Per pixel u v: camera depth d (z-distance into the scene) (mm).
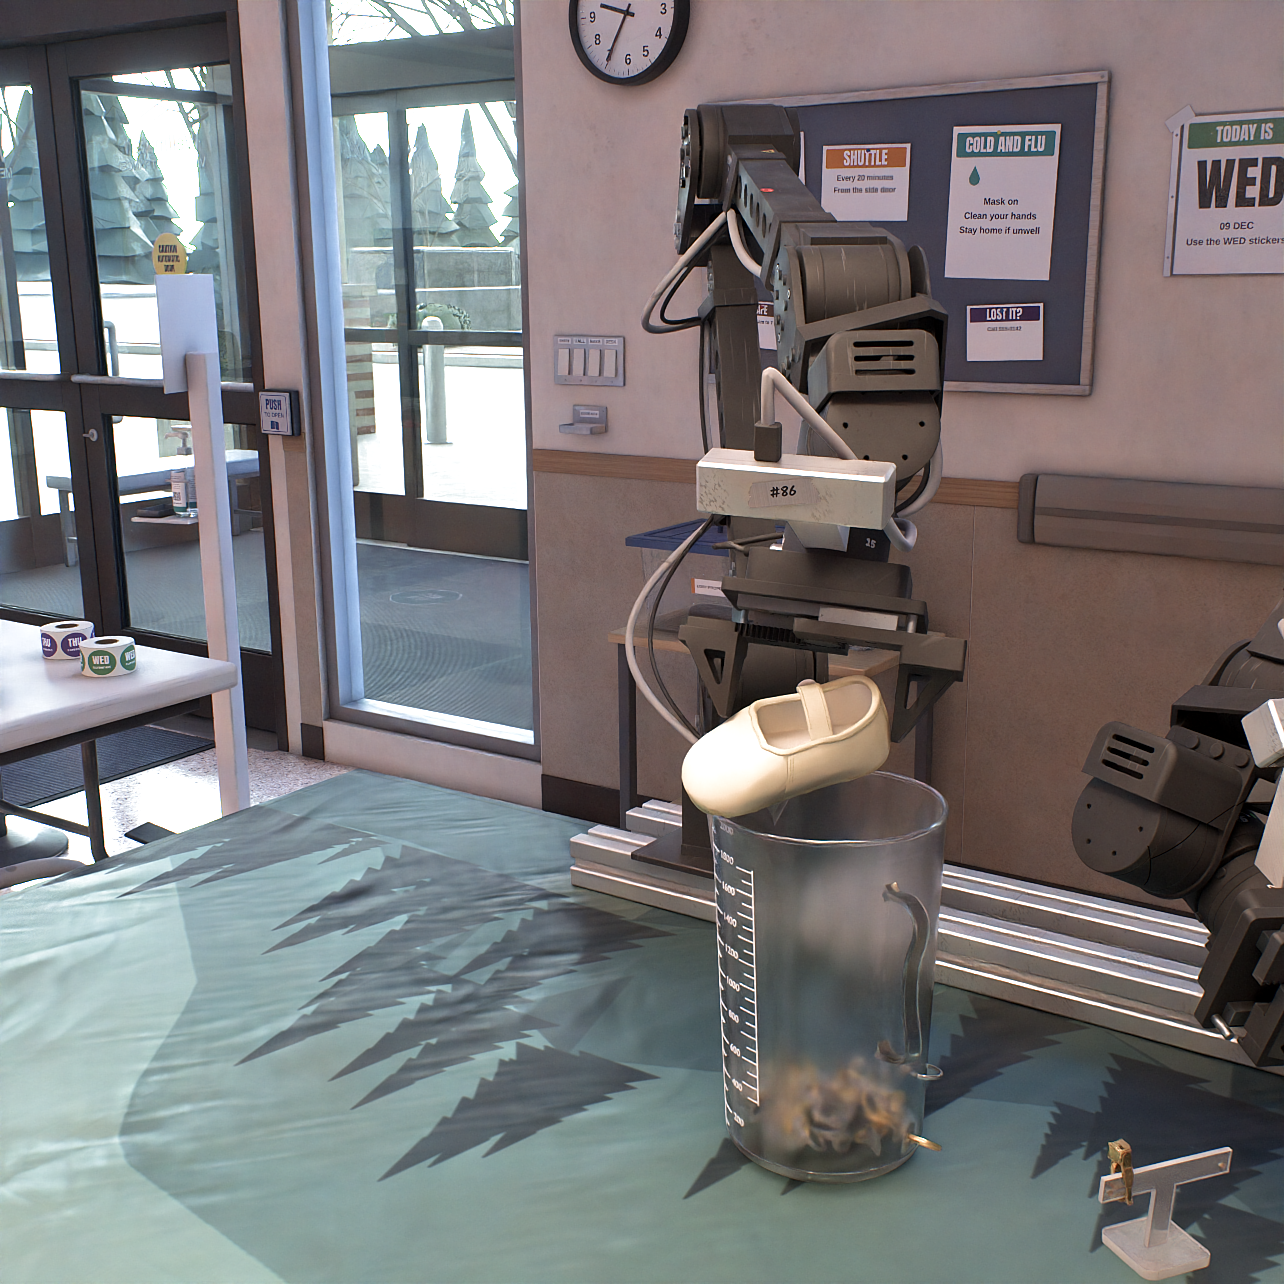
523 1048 1024
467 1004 1086
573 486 3936
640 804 4010
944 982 1106
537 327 3904
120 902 1269
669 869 1228
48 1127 940
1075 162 3080
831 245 864
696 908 1220
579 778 4113
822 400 791
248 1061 1013
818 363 798
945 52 3195
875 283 846
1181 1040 1014
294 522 4526
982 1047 1020
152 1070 1004
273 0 4179
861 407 783
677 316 3670
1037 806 3402
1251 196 2924
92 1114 953
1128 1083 975
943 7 3179
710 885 1208
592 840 1276
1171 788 782
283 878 1314
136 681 2613
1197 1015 782
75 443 5168
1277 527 2976
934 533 3411
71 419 5155
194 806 4270
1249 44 2880
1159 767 784
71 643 2760
